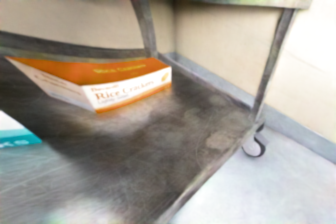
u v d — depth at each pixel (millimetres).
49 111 410
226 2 188
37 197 319
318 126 801
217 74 836
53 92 423
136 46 693
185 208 510
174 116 509
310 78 706
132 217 321
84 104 423
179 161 425
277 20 639
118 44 651
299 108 787
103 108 435
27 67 395
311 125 810
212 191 572
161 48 778
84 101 417
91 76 417
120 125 430
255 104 578
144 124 456
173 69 653
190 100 576
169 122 489
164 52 801
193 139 481
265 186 654
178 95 572
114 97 441
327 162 868
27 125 385
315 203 684
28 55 490
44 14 559
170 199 362
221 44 754
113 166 366
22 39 491
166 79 554
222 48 762
